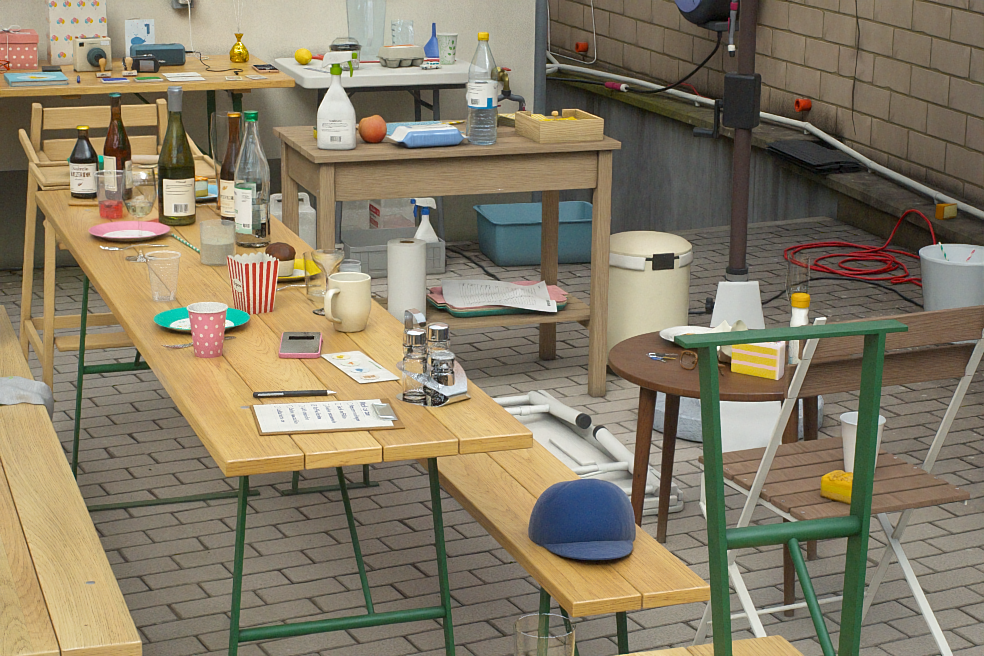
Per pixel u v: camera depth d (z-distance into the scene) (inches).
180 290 166.77
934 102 336.25
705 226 394.56
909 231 323.23
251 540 197.61
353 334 154.50
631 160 426.49
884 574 191.39
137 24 295.17
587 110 447.48
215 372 144.28
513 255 307.99
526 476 159.25
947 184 334.26
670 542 198.61
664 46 436.01
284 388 140.78
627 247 249.33
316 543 197.05
